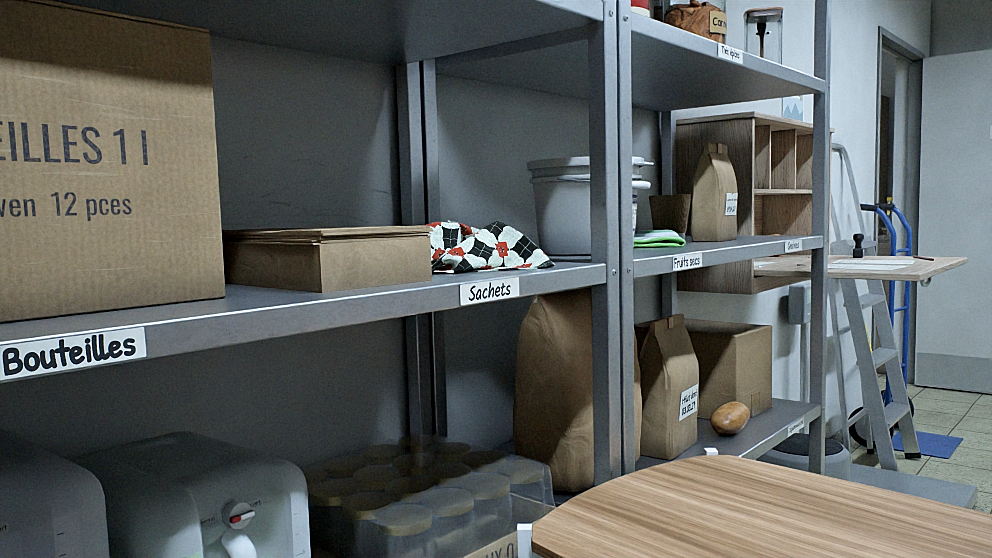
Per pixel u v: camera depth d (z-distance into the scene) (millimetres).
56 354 556
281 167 1225
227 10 980
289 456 1260
